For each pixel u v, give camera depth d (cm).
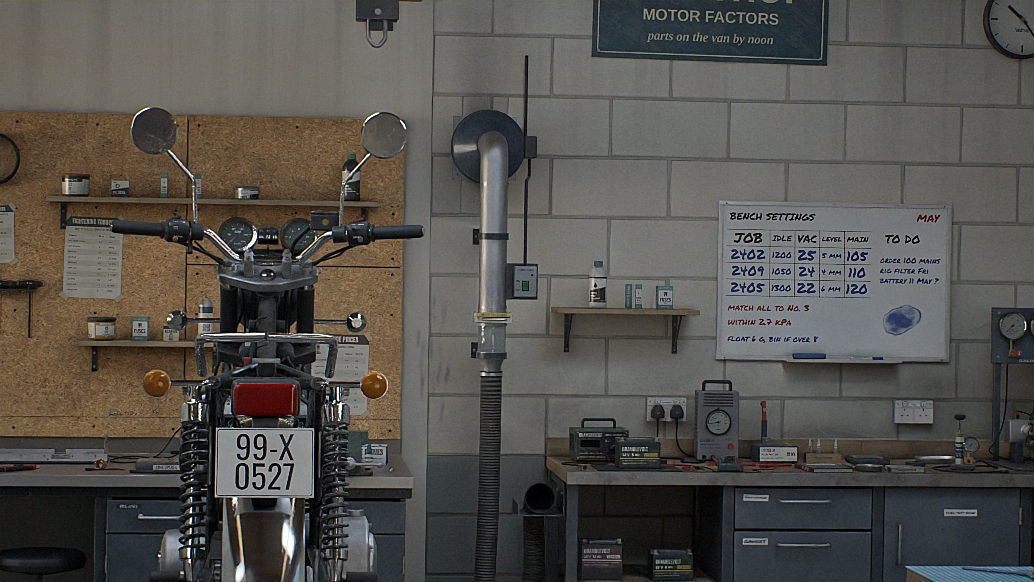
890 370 948.2
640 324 938.2
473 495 932.9
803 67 942.6
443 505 931.8
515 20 931.1
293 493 455.0
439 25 928.4
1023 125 951.7
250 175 918.7
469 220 930.9
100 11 915.6
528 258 933.4
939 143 948.4
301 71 923.4
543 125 933.0
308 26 923.4
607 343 937.4
